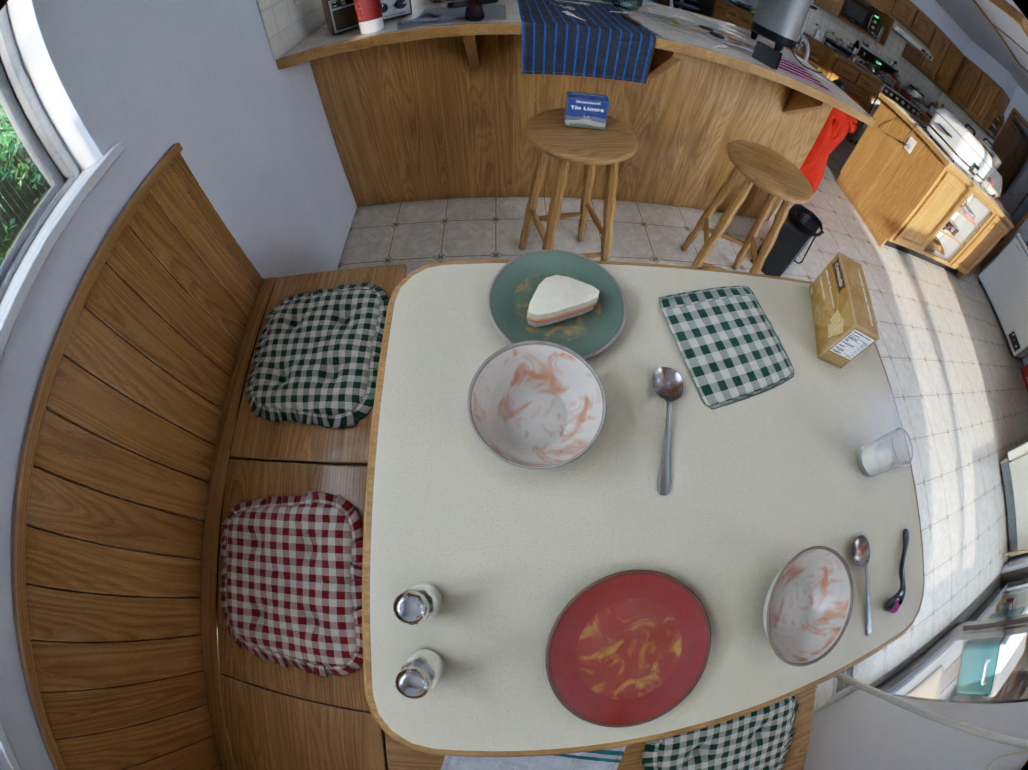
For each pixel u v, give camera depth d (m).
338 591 0.628
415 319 0.552
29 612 0.167
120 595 0.390
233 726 0.492
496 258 1.560
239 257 0.839
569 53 0.876
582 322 0.541
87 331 0.382
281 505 0.704
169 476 0.593
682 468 0.465
